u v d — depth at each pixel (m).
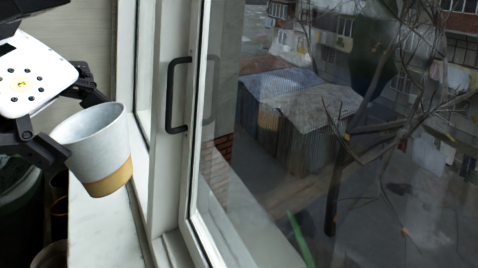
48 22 0.735
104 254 0.463
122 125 0.310
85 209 0.544
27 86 0.275
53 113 0.779
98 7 0.805
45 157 0.257
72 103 0.805
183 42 0.446
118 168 0.310
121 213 0.543
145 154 0.695
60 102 0.785
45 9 0.272
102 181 0.300
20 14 0.241
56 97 0.338
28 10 0.248
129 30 0.842
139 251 0.474
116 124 0.300
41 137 0.259
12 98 0.258
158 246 0.466
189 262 0.445
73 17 0.770
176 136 0.468
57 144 0.266
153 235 0.473
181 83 0.457
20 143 0.249
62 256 0.572
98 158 0.289
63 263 0.569
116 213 0.542
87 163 0.284
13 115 0.253
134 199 0.580
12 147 0.247
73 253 0.459
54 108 0.778
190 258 0.451
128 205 0.564
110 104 0.344
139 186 0.590
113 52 0.854
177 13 0.431
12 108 0.253
